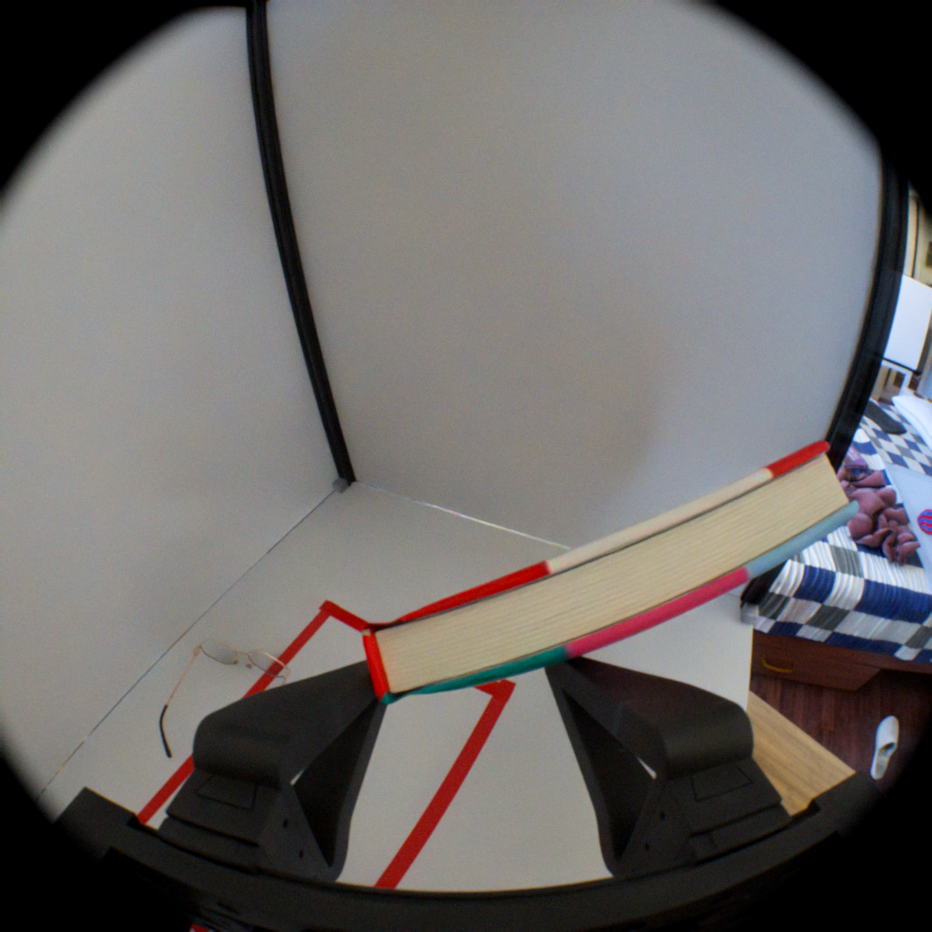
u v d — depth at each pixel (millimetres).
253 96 317
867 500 819
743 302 266
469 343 427
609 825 70
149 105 224
